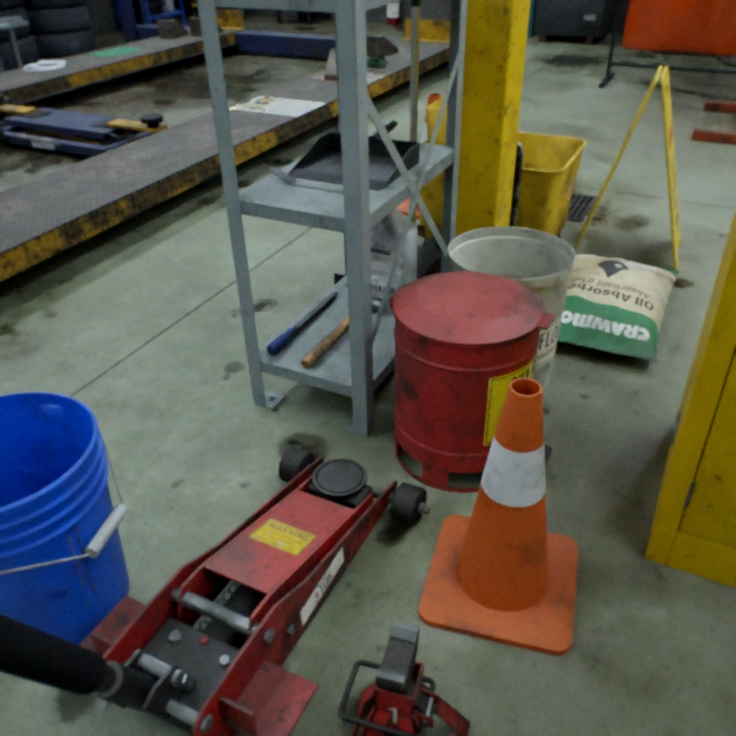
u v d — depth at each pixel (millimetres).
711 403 1144
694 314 2162
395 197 1514
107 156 3034
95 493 1139
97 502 1150
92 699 1151
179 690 1004
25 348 2066
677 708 1120
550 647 1199
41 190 2688
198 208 2984
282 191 1540
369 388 1629
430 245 2484
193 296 2319
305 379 1689
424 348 1368
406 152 1690
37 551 1069
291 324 1876
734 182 3133
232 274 2451
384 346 1775
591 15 5907
